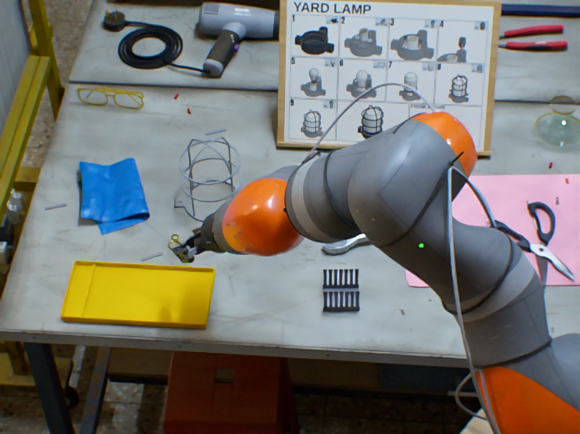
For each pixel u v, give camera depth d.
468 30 2.650
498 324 1.839
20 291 2.523
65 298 2.488
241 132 2.801
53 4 4.421
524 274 1.846
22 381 3.194
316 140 2.752
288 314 2.468
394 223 1.771
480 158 2.729
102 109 2.861
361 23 2.665
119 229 2.623
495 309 1.834
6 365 3.227
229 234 2.183
